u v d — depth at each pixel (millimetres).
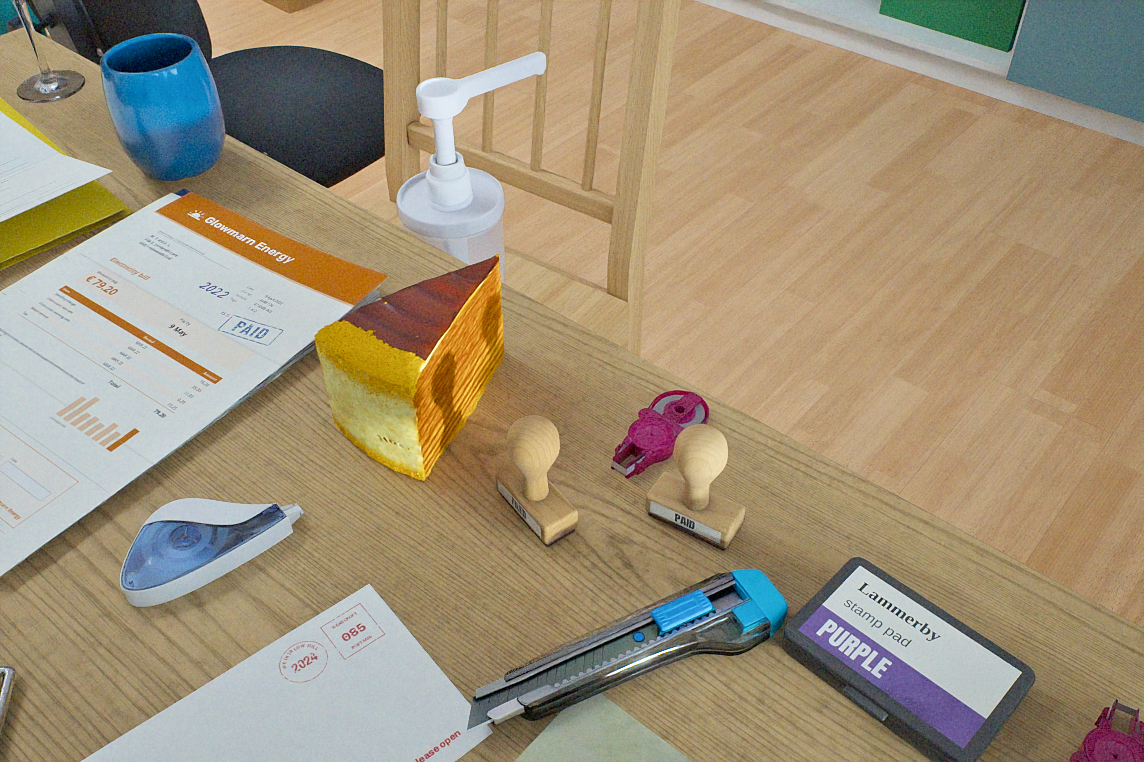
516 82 2492
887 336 1816
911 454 1618
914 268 1953
